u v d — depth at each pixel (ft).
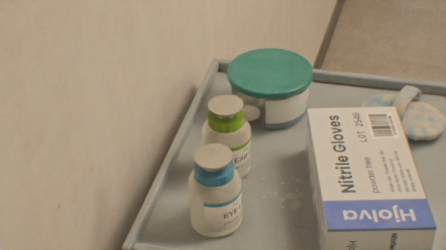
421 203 2.531
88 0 2.432
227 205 2.639
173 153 3.068
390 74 8.593
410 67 8.710
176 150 3.091
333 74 3.552
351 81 3.548
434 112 3.220
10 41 2.005
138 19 2.890
